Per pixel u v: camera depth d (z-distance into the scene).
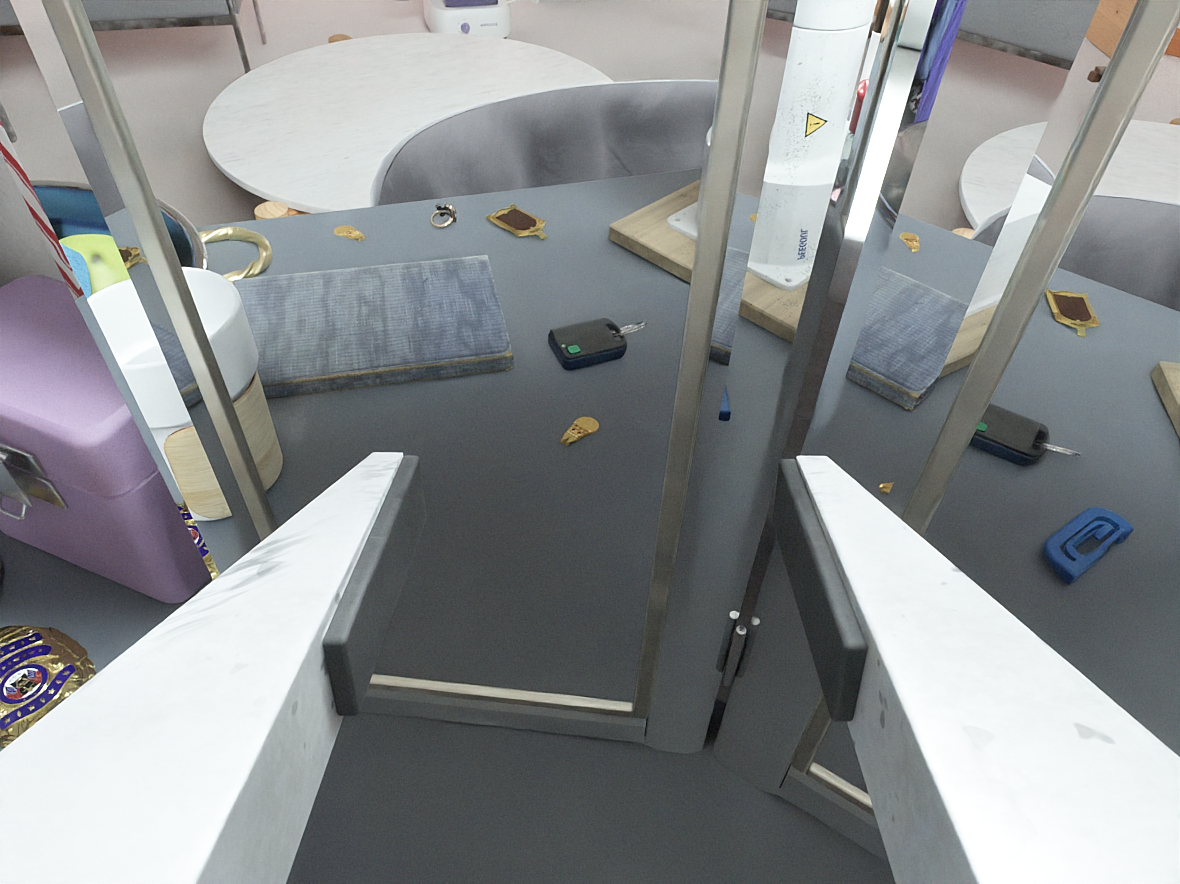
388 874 0.352
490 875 0.353
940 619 0.071
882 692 0.067
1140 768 0.057
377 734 0.395
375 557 0.081
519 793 0.377
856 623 0.073
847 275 0.229
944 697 0.063
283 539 0.082
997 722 0.061
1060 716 0.061
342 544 0.081
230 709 0.062
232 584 0.075
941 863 0.055
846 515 0.086
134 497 0.382
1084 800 0.055
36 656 0.409
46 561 0.457
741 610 0.398
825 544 0.083
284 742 0.063
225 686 0.064
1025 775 0.057
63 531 0.424
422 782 0.379
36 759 0.058
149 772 0.057
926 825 0.058
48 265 0.528
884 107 0.278
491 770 0.384
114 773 0.056
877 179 0.242
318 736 0.070
